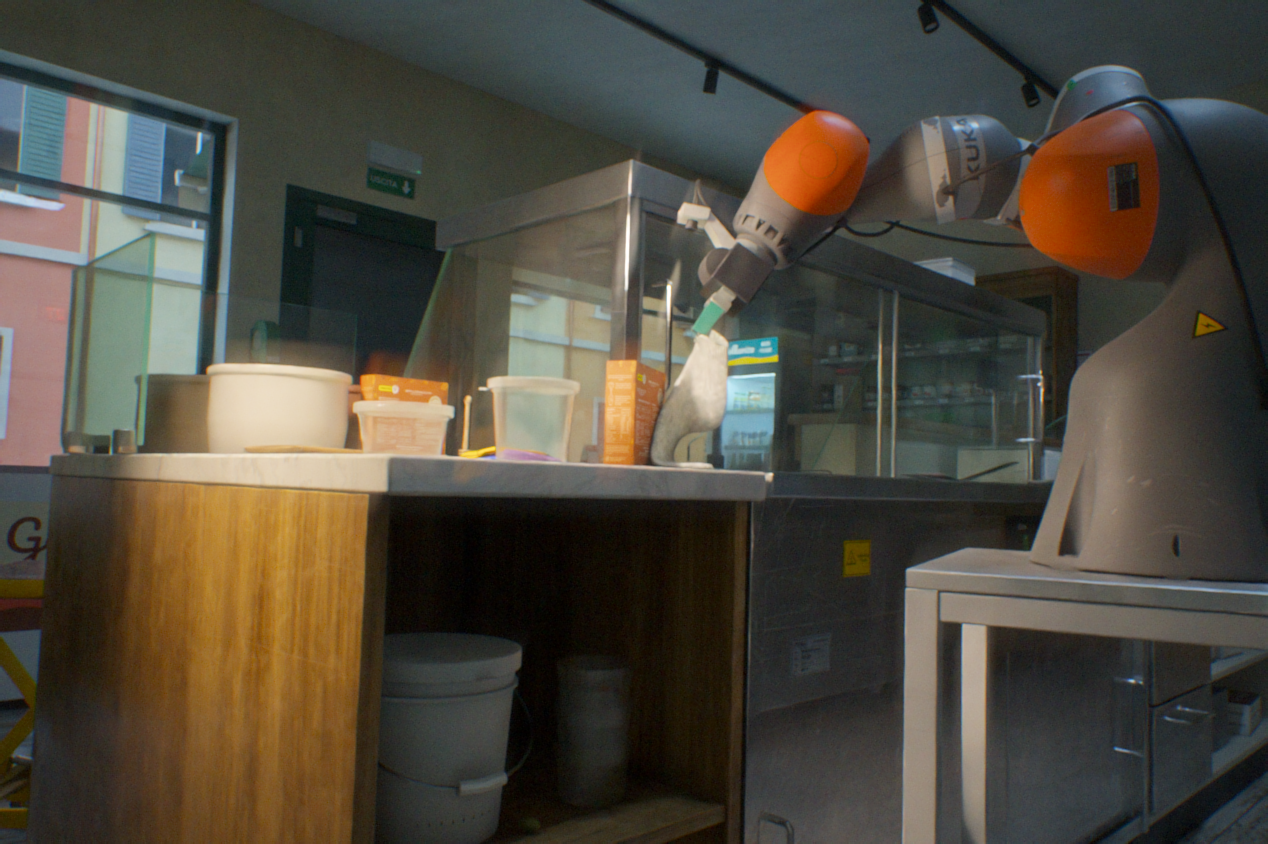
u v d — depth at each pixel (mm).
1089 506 864
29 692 2051
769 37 4898
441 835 960
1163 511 803
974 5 4514
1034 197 907
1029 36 4802
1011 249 6146
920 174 1230
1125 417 844
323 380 1312
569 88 5611
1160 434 822
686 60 5193
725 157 6706
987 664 1113
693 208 1220
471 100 5614
